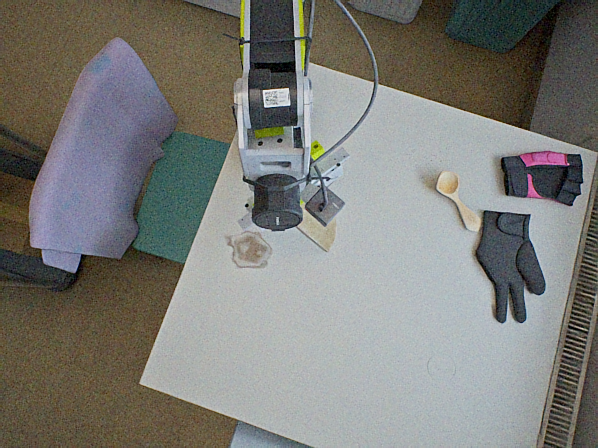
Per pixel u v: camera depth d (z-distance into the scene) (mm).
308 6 1799
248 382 810
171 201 1172
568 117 1341
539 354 823
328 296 842
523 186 858
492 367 818
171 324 830
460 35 1736
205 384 809
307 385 810
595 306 901
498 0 1499
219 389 807
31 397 1498
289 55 439
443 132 909
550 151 861
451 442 792
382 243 862
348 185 885
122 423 1484
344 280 848
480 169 894
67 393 1501
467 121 914
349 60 1753
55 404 1494
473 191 884
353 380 812
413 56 1759
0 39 1761
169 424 1484
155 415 1489
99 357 1525
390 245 862
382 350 823
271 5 467
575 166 882
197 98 1717
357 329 830
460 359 821
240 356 819
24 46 1755
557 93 1468
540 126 1513
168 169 1189
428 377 814
